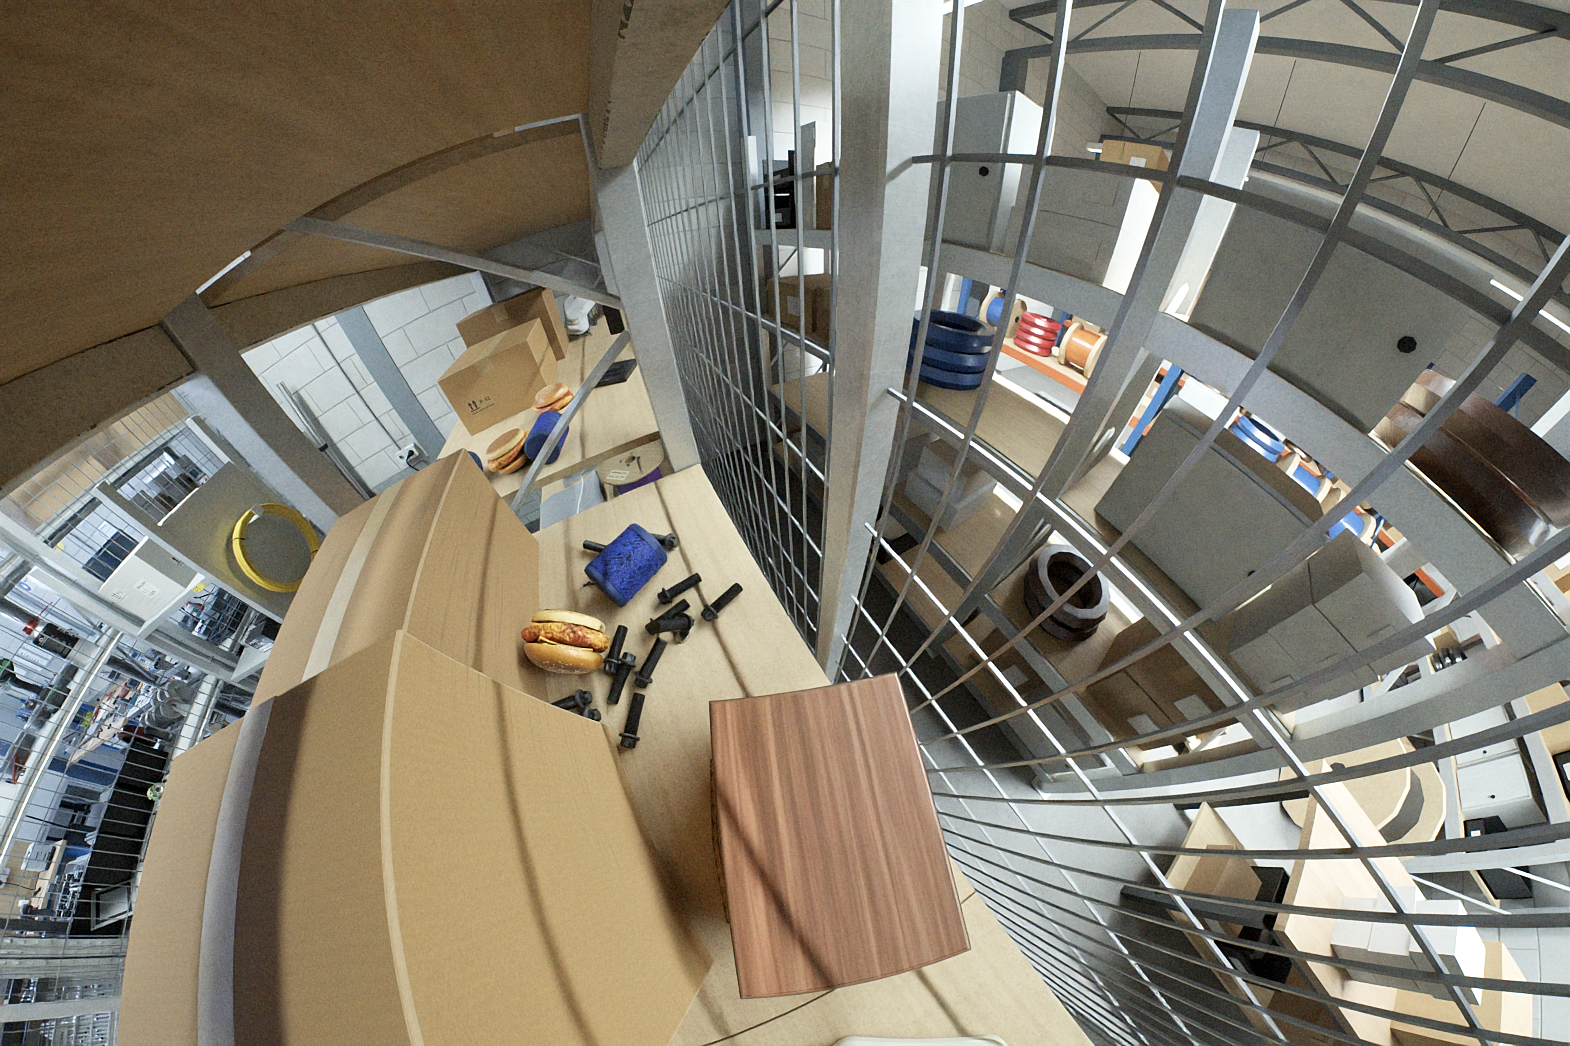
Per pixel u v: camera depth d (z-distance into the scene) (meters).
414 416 1.328
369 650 0.110
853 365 0.219
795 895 0.161
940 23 0.064
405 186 0.179
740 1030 0.123
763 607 0.465
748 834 0.193
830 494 0.337
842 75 0.095
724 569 0.510
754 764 0.232
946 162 0.103
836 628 0.528
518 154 0.253
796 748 0.241
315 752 0.064
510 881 0.095
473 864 0.084
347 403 1.008
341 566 0.219
